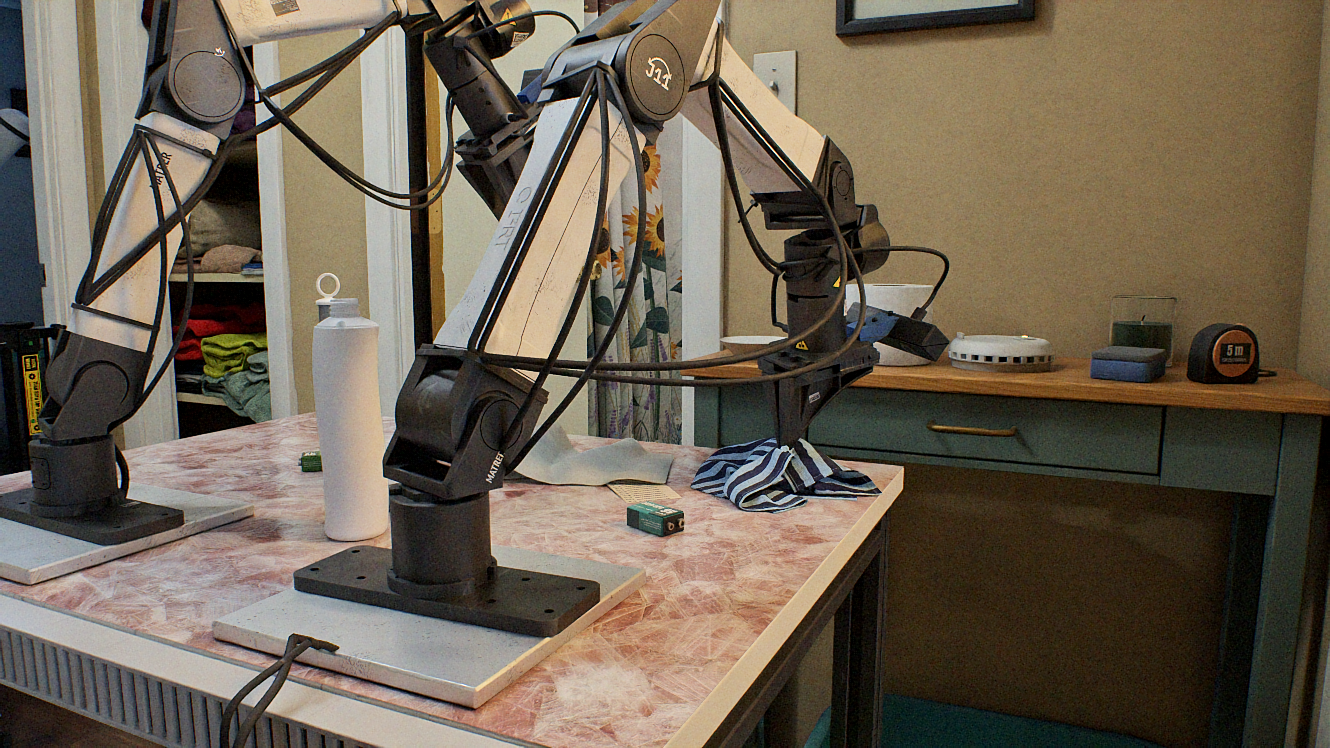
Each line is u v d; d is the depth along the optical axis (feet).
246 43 2.591
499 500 2.778
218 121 2.444
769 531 2.470
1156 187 3.933
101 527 2.234
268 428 3.913
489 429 1.791
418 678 1.532
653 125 2.080
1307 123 3.662
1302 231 3.719
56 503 2.323
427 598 1.789
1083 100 4.012
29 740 5.597
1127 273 4.026
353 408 2.316
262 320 7.781
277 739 1.502
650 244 9.803
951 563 4.523
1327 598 3.106
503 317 1.846
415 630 1.716
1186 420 3.222
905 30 4.267
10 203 14.061
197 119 2.408
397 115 5.633
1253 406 3.067
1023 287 4.221
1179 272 3.937
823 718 4.375
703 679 1.605
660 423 10.045
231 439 3.676
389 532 2.452
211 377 7.072
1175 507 4.059
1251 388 3.174
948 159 4.290
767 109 2.431
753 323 4.808
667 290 10.524
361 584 1.865
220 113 2.445
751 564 2.206
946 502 4.497
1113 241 4.034
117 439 7.226
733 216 4.780
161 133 2.381
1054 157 4.093
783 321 4.737
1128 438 3.306
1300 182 3.700
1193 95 3.827
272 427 3.936
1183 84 3.837
